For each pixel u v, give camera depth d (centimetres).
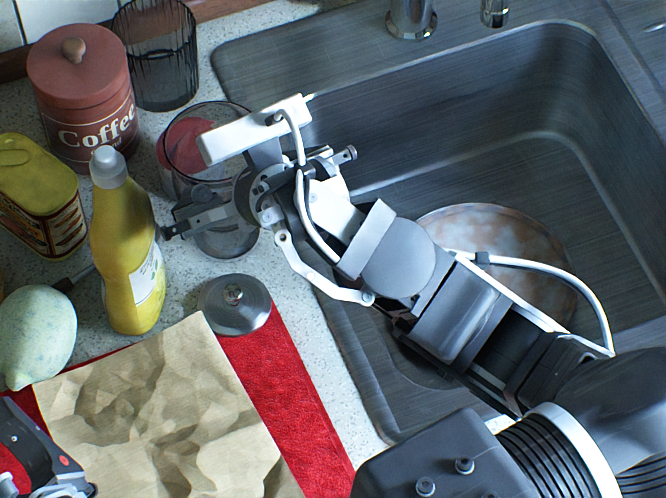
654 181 181.0
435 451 118.4
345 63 183.7
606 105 187.1
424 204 193.6
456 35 185.3
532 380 135.4
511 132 197.3
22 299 161.0
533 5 187.2
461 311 142.6
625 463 120.5
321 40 185.5
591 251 189.5
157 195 175.5
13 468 158.9
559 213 192.3
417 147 193.4
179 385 162.9
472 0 187.9
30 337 159.0
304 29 186.4
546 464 119.7
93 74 168.8
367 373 163.1
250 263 170.7
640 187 184.6
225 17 188.0
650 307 185.4
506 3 156.9
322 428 160.1
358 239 139.3
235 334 165.2
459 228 189.9
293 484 156.8
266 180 141.5
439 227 189.9
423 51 184.2
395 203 193.8
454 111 191.3
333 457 158.4
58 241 168.8
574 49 188.3
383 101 186.1
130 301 161.9
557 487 119.4
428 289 141.6
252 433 159.8
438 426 119.5
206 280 169.8
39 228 167.0
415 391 162.1
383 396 161.9
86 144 172.9
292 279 169.5
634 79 181.2
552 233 188.7
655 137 178.0
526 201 193.3
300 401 161.7
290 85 182.3
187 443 159.5
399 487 117.0
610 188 192.0
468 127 194.0
